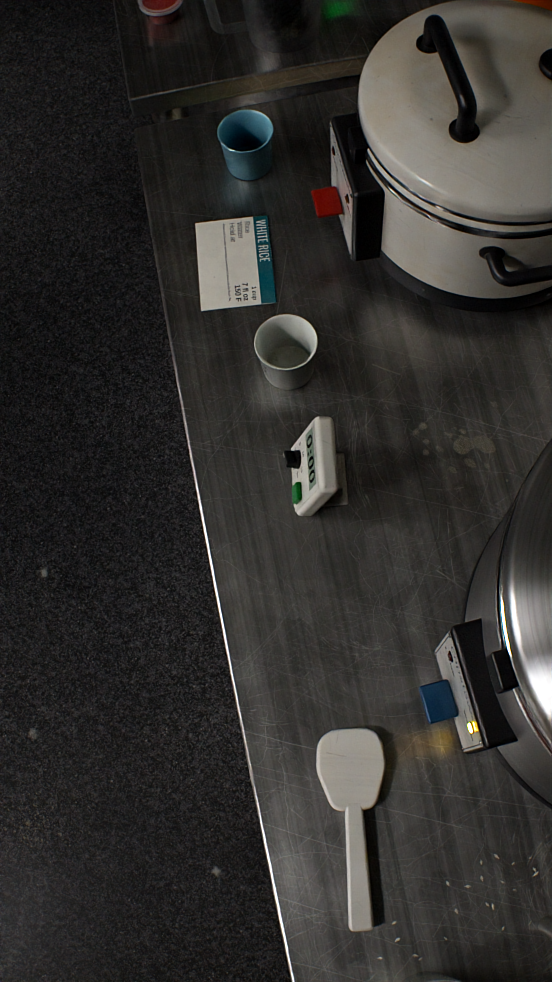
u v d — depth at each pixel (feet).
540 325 3.646
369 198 3.255
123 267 7.232
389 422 3.564
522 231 3.070
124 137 7.620
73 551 6.574
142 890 5.859
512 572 2.375
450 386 3.592
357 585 3.387
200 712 6.189
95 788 6.077
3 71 7.959
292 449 3.496
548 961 2.950
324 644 3.331
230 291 3.767
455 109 2.971
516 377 3.587
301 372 3.483
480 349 3.631
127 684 6.274
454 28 3.086
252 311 3.739
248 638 3.355
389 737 3.220
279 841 3.136
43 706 6.261
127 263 7.240
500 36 3.053
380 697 3.263
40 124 7.731
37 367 7.021
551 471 2.431
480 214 3.002
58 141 7.658
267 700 3.285
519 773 2.956
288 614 3.371
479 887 3.044
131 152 7.567
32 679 6.321
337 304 3.726
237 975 5.660
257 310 3.739
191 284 3.794
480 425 3.538
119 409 6.873
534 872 3.046
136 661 6.317
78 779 6.101
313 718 3.256
